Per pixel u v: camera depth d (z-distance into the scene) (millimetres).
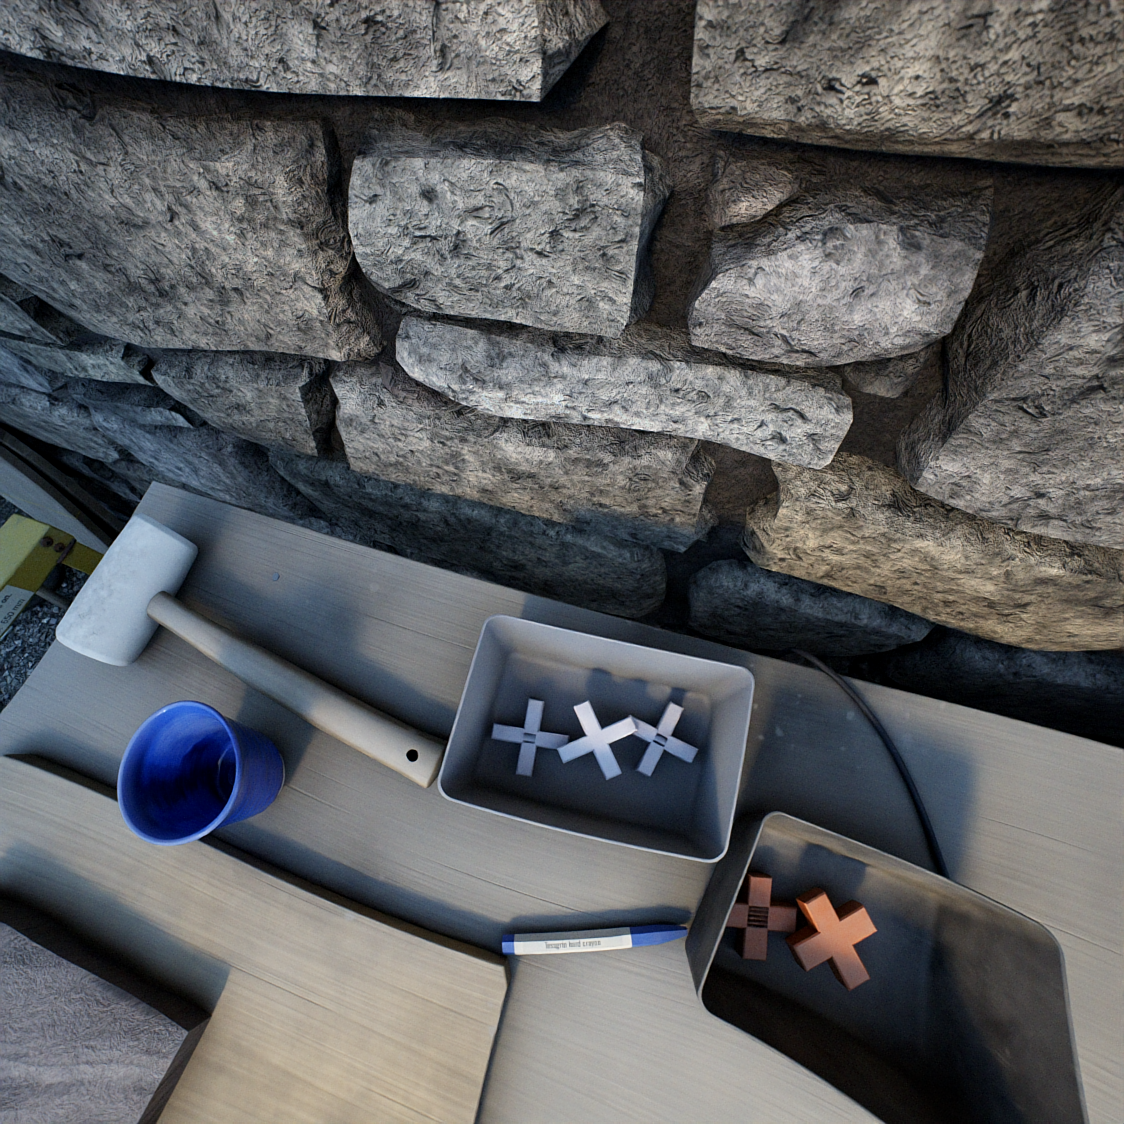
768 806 310
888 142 136
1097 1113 243
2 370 566
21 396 640
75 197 264
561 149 189
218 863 290
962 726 320
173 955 269
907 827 297
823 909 256
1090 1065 249
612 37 161
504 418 372
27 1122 232
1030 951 224
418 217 214
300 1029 252
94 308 351
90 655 320
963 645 482
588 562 542
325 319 319
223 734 318
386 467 475
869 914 276
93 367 473
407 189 204
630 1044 257
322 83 172
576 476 388
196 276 304
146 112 223
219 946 270
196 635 339
